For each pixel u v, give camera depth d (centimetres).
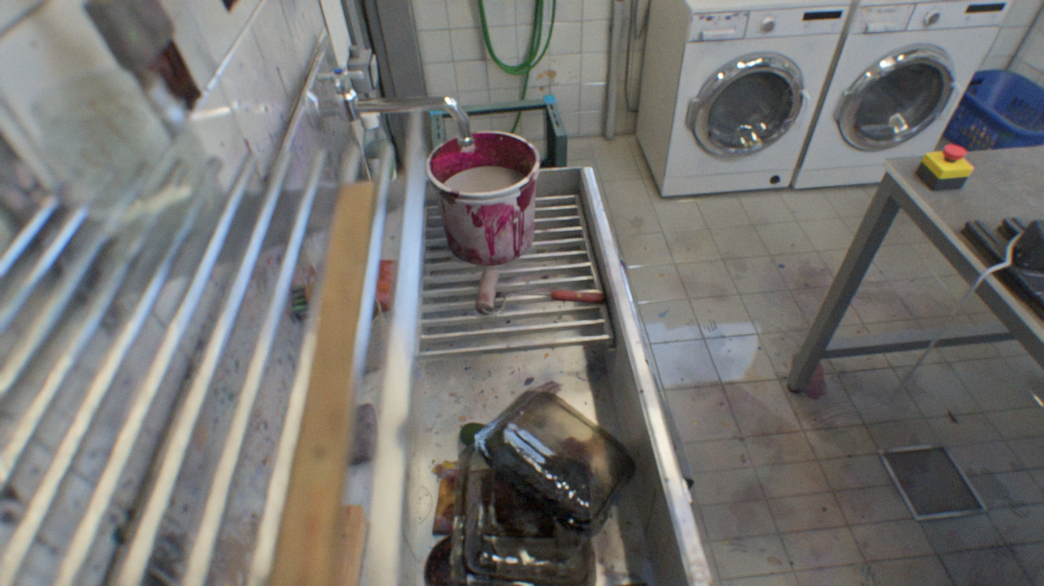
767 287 228.7
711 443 181.9
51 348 39.4
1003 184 127.6
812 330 176.1
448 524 97.0
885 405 190.4
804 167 262.1
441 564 92.5
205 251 33.3
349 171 38.7
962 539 160.2
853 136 247.4
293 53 93.8
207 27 65.5
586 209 130.6
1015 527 162.2
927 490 170.4
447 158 121.2
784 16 214.1
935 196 125.0
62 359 28.0
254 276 66.9
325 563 20.9
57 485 23.8
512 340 126.6
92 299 30.8
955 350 205.6
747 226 254.9
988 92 300.9
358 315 29.2
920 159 134.9
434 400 116.2
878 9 213.8
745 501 169.0
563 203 141.5
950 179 124.4
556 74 281.5
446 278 119.7
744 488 171.5
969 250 113.0
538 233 129.2
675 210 263.5
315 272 88.5
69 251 40.6
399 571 21.3
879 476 173.4
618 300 105.2
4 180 35.8
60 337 40.2
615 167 288.1
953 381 196.5
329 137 102.3
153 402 26.6
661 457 83.5
